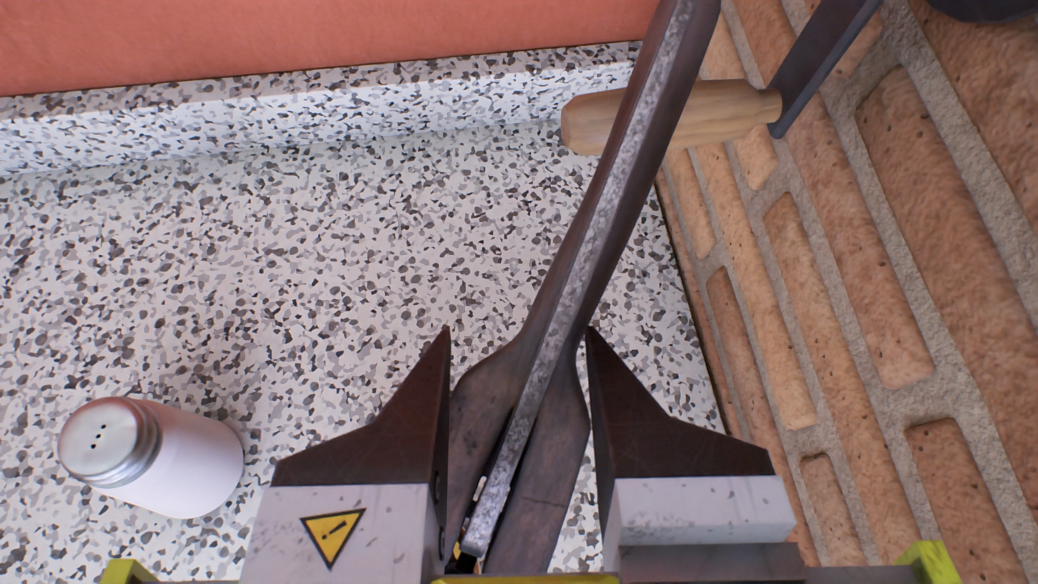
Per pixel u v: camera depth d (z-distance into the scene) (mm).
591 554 378
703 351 440
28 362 402
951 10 199
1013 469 208
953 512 234
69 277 425
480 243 452
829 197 281
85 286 423
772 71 311
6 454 381
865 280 265
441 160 476
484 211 462
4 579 356
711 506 141
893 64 240
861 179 266
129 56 399
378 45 425
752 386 374
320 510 142
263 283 431
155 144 446
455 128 485
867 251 261
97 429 283
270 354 413
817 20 231
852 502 301
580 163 482
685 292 456
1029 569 210
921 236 230
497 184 471
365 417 401
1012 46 187
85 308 418
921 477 248
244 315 422
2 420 388
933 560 141
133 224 442
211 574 363
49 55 389
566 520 384
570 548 378
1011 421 205
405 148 479
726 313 395
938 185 220
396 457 154
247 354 412
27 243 433
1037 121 184
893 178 240
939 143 222
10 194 446
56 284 423
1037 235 189
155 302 422
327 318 424
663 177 477
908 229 236
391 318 427
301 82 428
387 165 472
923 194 227
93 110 410
